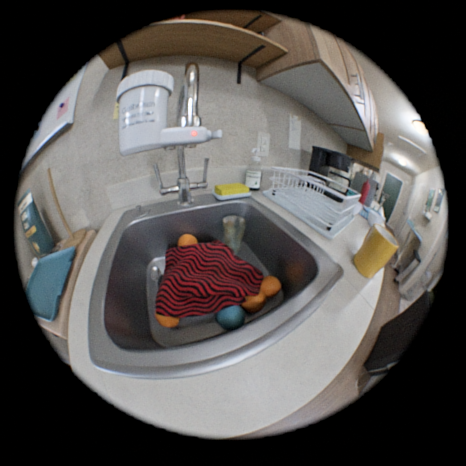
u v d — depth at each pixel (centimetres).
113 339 6.2
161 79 5.3
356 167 114.1
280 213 34.7
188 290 21.4
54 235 16.7
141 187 35.5
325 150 43.7
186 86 8.1
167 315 17.0
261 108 37.0
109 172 27.4
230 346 9.0
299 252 24.1
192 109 10.4
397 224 171.5
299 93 29.2
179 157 28.5
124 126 7.0
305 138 53.9
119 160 27.6
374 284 12.0
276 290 24.9
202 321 22.3
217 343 9.3
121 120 6.5
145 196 37.9
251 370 6.5
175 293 21.9
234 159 47.1
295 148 55.1
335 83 11.2
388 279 72.4
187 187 33.4
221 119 35.4
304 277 22.0
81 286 9.3
